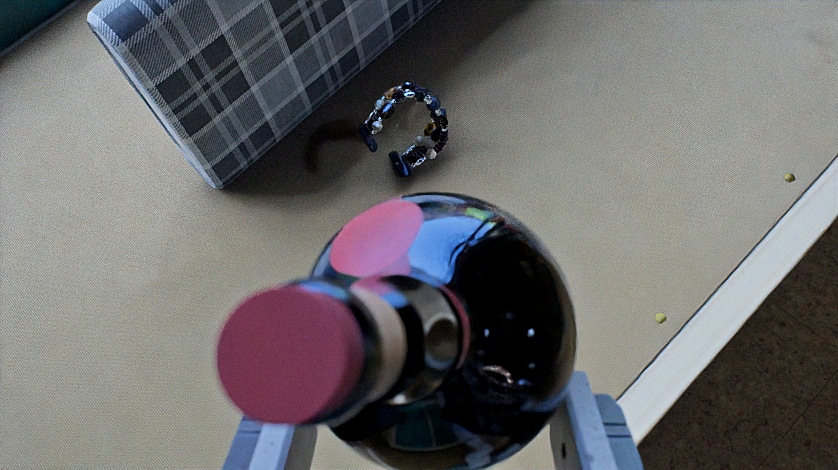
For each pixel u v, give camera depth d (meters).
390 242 0.142
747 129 0.575
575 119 0.597
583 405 0.153
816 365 0.975
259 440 0.144
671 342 0.506
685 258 0.531
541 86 0.616
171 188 0.609
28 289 0.580
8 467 0.515
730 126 0.578
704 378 0.983
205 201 0.600
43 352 0.553
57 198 0.617
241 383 0.063
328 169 0.601
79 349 0.551
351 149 0.607
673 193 0.556
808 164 0.555
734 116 0.582
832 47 0.601
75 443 0.518
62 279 0.581
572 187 0.568
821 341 0.988
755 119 0.578
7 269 0.590
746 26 0.621
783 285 1.030
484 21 0.655
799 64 0.597
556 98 0.608
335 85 0.610
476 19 0.657
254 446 0.148
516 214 0.563
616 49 0.625
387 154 0.601
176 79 0.477
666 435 0.955
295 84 0.570
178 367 0.536
